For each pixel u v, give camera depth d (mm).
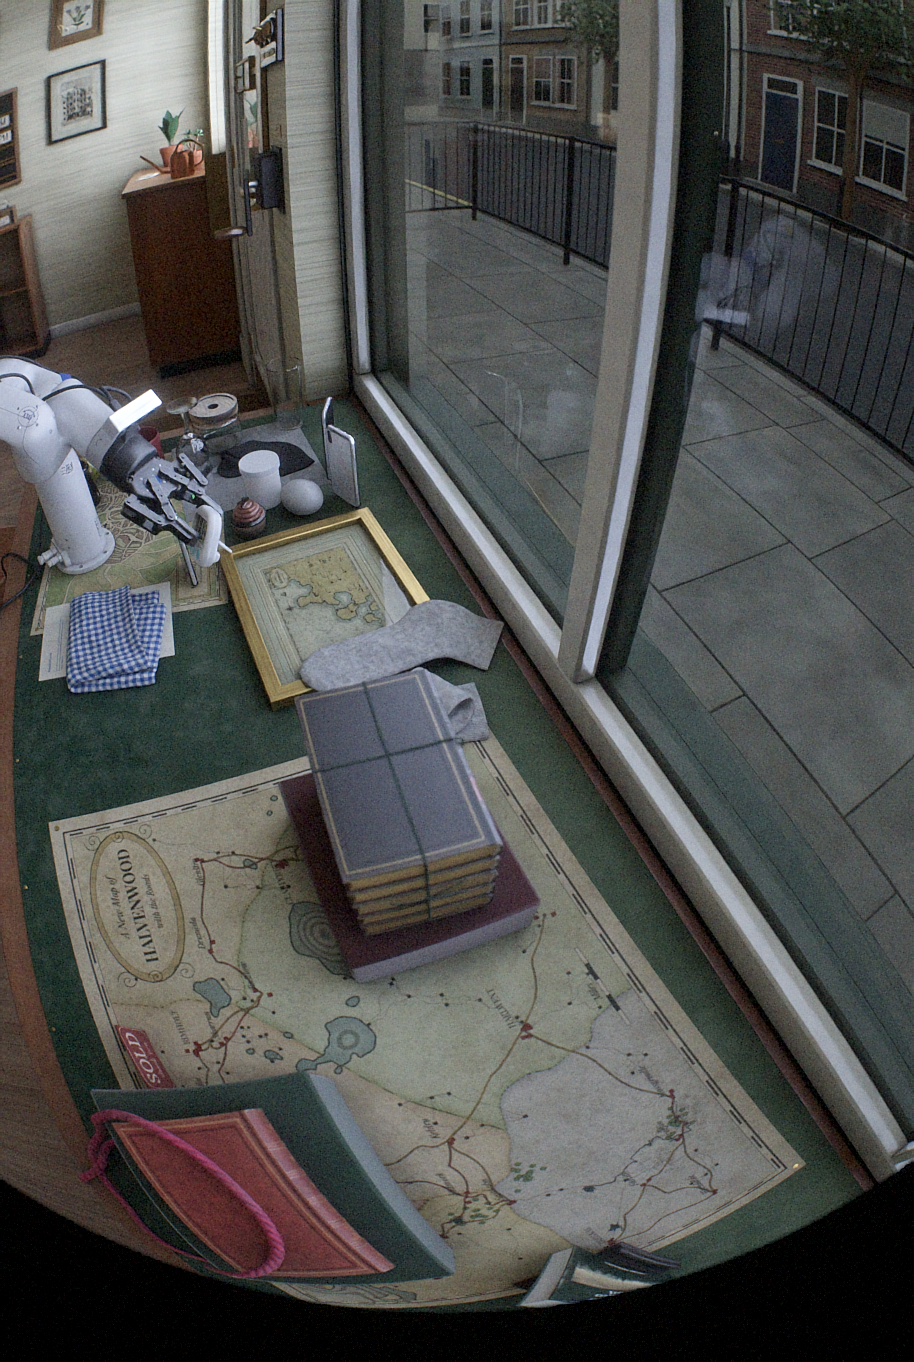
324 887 583
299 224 1285
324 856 612
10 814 676
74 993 490
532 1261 219
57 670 884
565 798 752
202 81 3194
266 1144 281
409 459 1260
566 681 831
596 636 770
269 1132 298
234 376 3083
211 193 2572
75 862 638
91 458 798
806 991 453
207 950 575
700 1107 398
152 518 787
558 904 638
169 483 838
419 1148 390
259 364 2593
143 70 2974
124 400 2944
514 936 609
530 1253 235
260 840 700
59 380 982
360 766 530
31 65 2564
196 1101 330
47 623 961
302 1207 224
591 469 664
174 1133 270
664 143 437
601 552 688
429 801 504
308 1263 151
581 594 746
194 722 833
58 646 923
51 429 728
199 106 3297
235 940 591
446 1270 170
